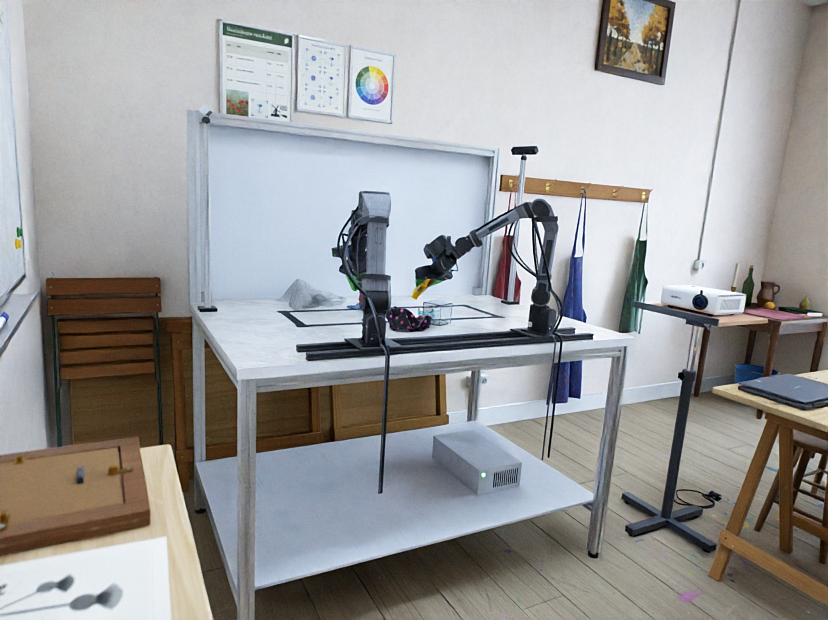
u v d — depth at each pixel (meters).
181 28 2.311
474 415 2.911
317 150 2.305
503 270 3.209
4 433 1.426
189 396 2.558
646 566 2.161
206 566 2.003
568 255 3.521
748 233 4.319
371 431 2.862
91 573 0.442
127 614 0.402
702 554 2.261
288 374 1.443
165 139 2.364
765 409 1.821
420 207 2.576
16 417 1.604
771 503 2.414
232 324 1.840
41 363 2.191
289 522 1.894
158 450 0.662
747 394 1.917
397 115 2.818
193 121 2.044
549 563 2.142
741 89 3.959
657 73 3.548
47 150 2.184
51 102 2.160
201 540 2.150
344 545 1.787
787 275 4.350
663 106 3.645
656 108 3.620
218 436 2.634
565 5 3.148
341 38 2.616
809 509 2.678
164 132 2.357
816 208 4.155
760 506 2.678
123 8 2.207
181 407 2.460
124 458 0.602
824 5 4.061
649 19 3.432
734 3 3.759
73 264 2.299
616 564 2.161
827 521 2.236
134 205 2.359
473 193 2.693
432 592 1.941
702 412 3.954
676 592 2.020
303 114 2.605
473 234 1.864
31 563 0.449
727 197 4.120
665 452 3.235
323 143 2.311
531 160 3.249
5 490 0.527
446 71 2.893
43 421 2.181
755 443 3.450
